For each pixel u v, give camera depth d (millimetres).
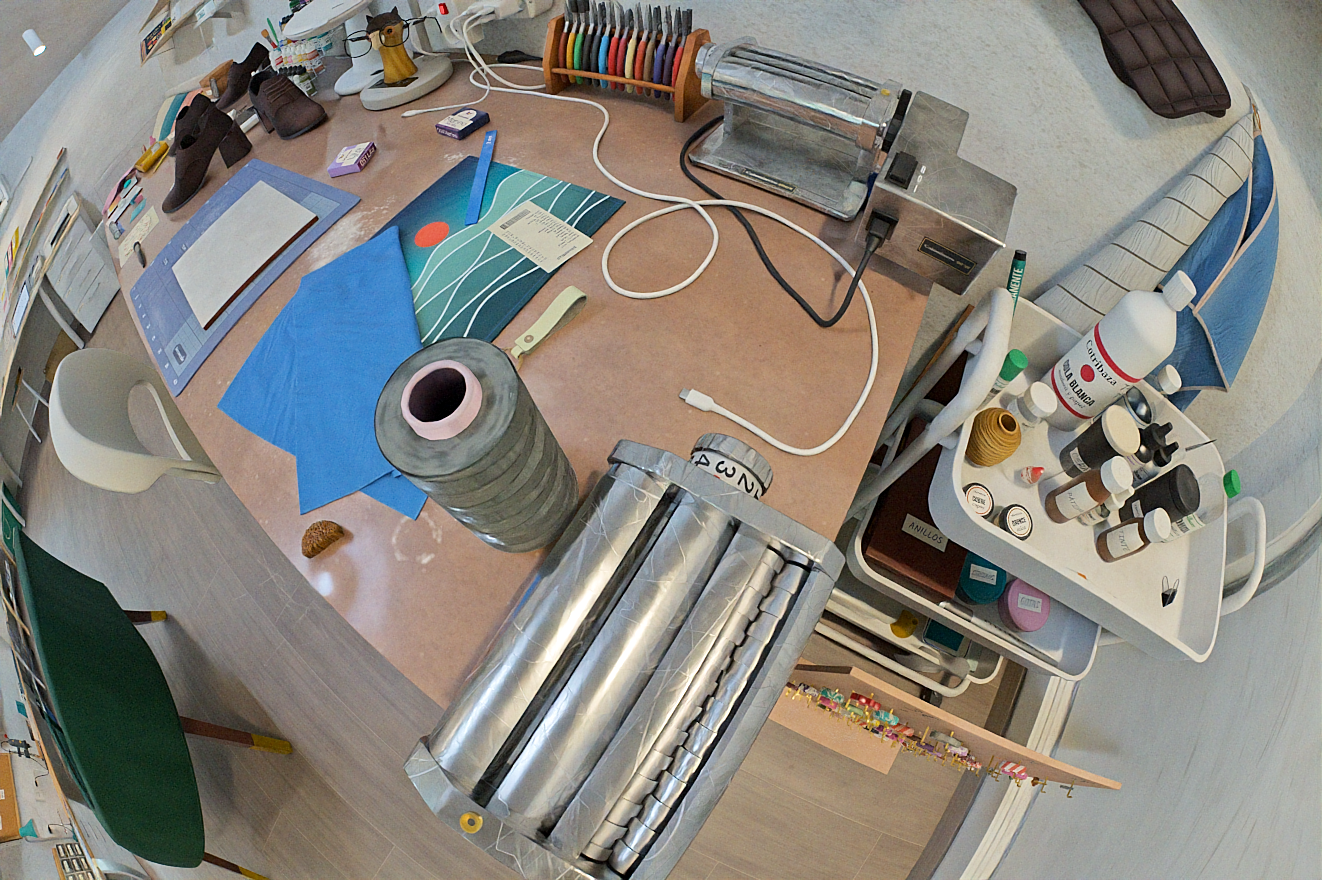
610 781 160
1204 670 382
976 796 736
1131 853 277
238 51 919
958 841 672
